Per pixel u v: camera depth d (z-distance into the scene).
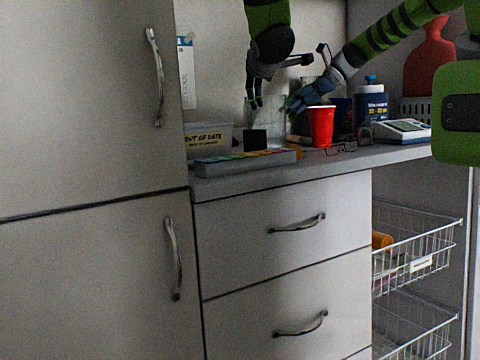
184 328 0.727
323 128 1.074
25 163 0.560
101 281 0.637
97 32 0.586
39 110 0.560
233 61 1.291
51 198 0.583
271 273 0.816
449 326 1.319
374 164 0.917
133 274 0.663
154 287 0.686
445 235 1.188
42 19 0.548
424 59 1.188
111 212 0.631
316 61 1.468
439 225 1.295
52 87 0.565
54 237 0.592
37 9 0.543
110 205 0.628
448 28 1.194
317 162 0.861
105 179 0.620
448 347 1.334
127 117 0.625
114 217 0.634
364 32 1.093
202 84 1.245
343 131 1.414
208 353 0.762
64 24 0.562
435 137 0.316
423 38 1.266
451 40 1.192
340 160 0.869
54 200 0.586
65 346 0.621
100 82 0.597
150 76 0.635
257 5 0.653
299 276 0.858
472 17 0.298
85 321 0.632
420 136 1.048
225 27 1.261
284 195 0.808
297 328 0.875
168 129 0.662
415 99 1.217
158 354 0.706
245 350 0.807
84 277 0.622
